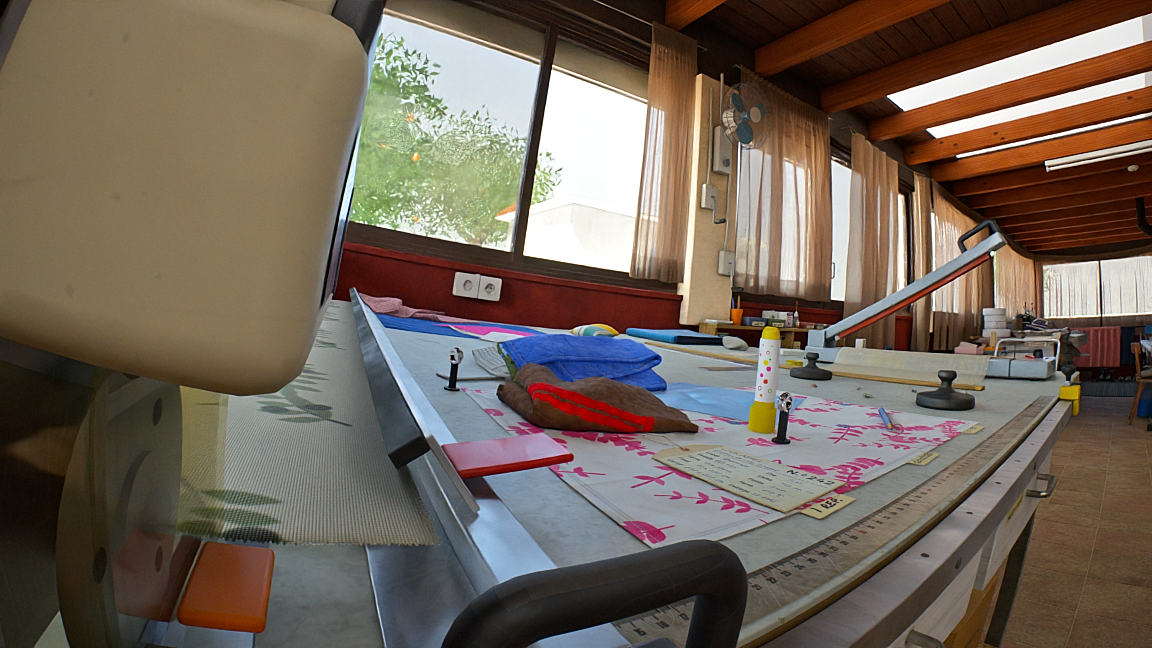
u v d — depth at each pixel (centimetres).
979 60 202.8
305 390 33.4
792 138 267.9
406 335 84.6
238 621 6.4
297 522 14.3
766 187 252.8
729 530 19.7
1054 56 202.1
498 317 169.6
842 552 16.6
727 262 221.5
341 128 5.9
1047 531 122.2
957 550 15.9
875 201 303.8
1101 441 218.2
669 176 214.9
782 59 248.8
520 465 20.5
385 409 20.2
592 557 16.7
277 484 17.0
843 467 29.1
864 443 35.4
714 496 24.3
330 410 29.7
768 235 244.7
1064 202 402.3
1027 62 216.6
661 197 208.6
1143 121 221.2
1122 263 517.6
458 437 31.0
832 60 265.6
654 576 6.8
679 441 36.3
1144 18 143.0
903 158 366.5
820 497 23.6
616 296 196.7
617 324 194.8
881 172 311.9
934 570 14.4
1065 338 324.2
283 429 23.9
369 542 14.3
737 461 30.8
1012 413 42.1
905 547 17.2
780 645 11.2
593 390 39.8
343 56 5.9
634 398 42.2
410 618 10.6
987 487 22.8
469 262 171.3
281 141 5.2
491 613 5.6
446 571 13.7
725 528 19.9
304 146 5.4
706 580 7.2
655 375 61.8
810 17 229.7
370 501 17.8
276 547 12.5
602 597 6.2
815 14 226.2
